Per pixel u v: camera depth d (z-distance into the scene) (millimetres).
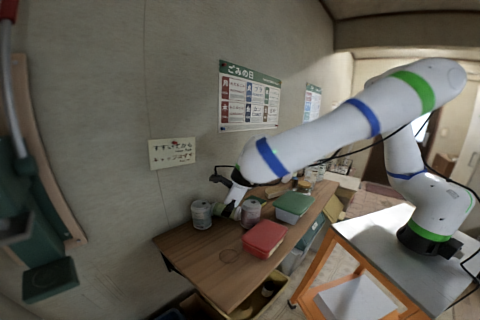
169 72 407
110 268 414
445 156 1538
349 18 1101
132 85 354
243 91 627
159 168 467
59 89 254
